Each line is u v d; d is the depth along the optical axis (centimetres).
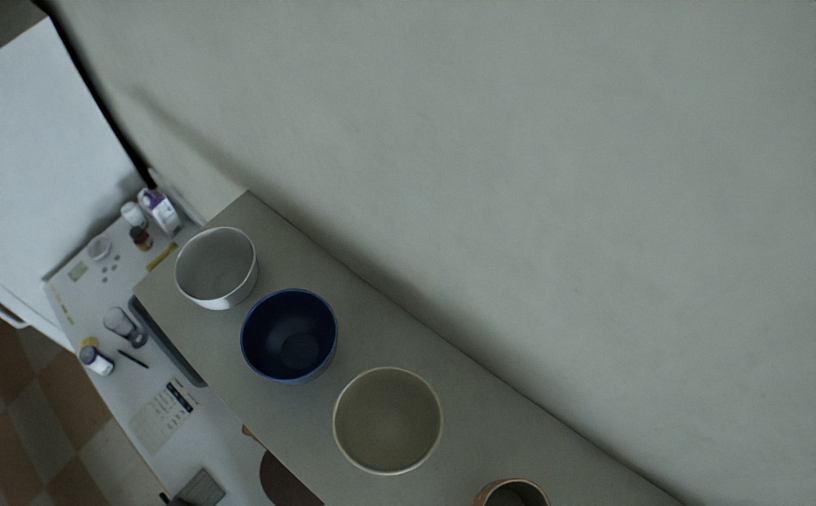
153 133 108.1
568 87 22.8
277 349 60.0
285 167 58.5
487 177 32.8
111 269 136.7
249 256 66.8
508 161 30.1
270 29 38.0
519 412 55.7
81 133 123.8
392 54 30.3
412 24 27.0
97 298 130.1
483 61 25.5
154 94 81.5
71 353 209.5
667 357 31.8
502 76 25.4
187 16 47.4
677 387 33.2
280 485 91.8
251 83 48.2
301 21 34.2
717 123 18.0
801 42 12.6
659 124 20.4
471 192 35.4
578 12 19.3
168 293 65.9
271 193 70.3
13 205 113.1
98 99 148.3
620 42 18.9
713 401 30.9
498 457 52.4
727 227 21.1
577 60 21.2
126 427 106.5
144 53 68.7
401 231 48.4
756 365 25.2
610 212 26.8
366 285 66.9
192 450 104.3
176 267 60.3
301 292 58.3
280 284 67.0
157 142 112.0
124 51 77.3
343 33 32.0
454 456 52.6
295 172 57.3
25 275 128.0
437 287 52.0
